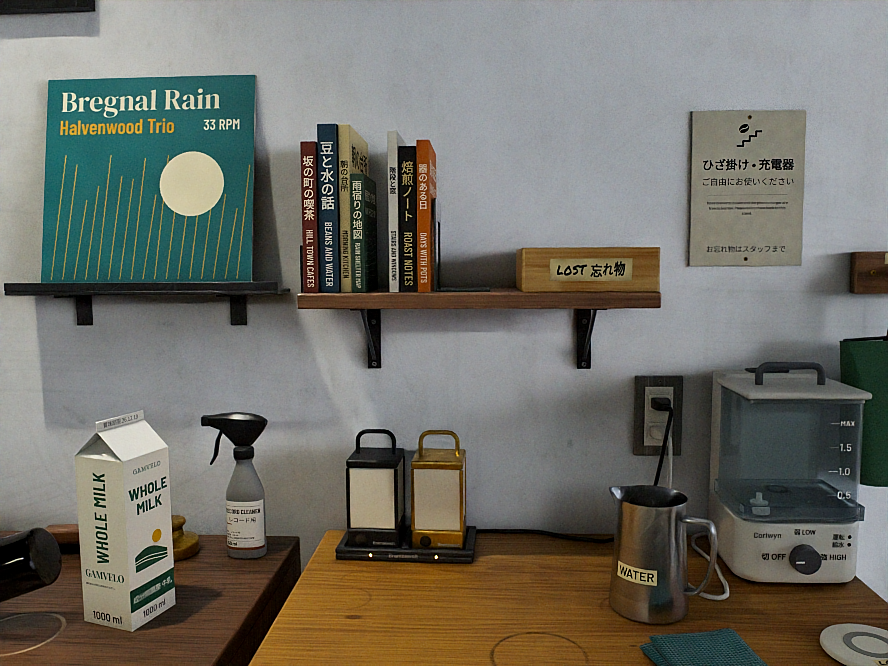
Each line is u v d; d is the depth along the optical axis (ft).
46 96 3.486
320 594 2.899
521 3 3.334
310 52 3.403
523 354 3.486
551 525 3.559
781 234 3.360
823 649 2.454
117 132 3.429
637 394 3.457
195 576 3.068
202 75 3.439
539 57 3.353
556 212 3.415
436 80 3.386
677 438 3.467
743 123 3.321
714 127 3.330
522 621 2.673
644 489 2.869
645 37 3.320
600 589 2.929
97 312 3.574
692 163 3.350
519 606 2.790
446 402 3.527
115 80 3.443
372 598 2.863
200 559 3.245
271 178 3.468
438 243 3.281
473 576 3.060
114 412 3.618
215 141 3.401
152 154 3.414
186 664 2.391
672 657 2.351
